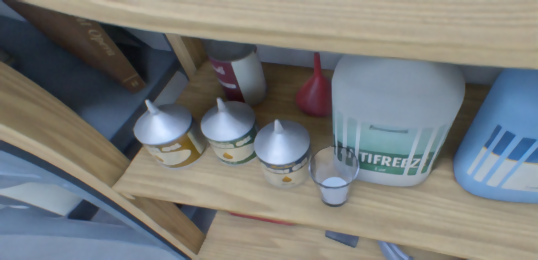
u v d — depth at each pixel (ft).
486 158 1.588
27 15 2.558
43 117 1.606
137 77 2.430
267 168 1.783
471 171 1.728
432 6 0.788
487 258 1.641
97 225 3.118
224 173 2.005
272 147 1.710
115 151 1.967
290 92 2.433
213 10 0.815
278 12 0.802
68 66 2.661
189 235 2.917
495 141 1.485
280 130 1.691
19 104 1.537
